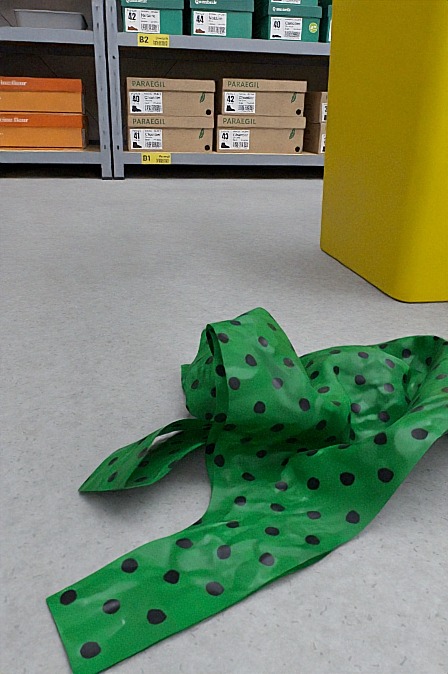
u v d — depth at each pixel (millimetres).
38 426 440
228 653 259
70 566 306
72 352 577
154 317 681
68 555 313
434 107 650
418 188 692
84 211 1383
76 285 797
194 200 1603
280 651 260
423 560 317
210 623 274
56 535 328
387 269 776
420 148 674
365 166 822
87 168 2415
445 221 712
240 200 1626
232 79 2021
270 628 272
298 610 282
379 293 798
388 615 281
